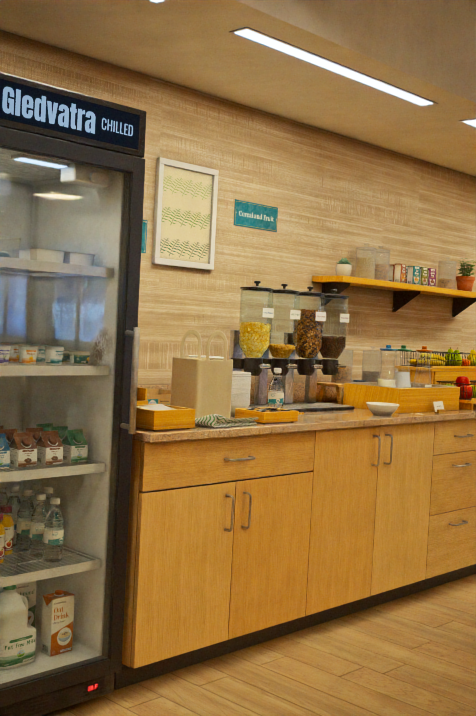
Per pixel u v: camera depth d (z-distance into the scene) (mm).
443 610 4135
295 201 4444
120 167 2808
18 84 2535
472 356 5061
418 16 3542
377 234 4955
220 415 3214
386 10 3388
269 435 3407
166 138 3820
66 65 3438
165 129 3813
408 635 3766
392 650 3578
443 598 4325
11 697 2642
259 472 3379
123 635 3030
